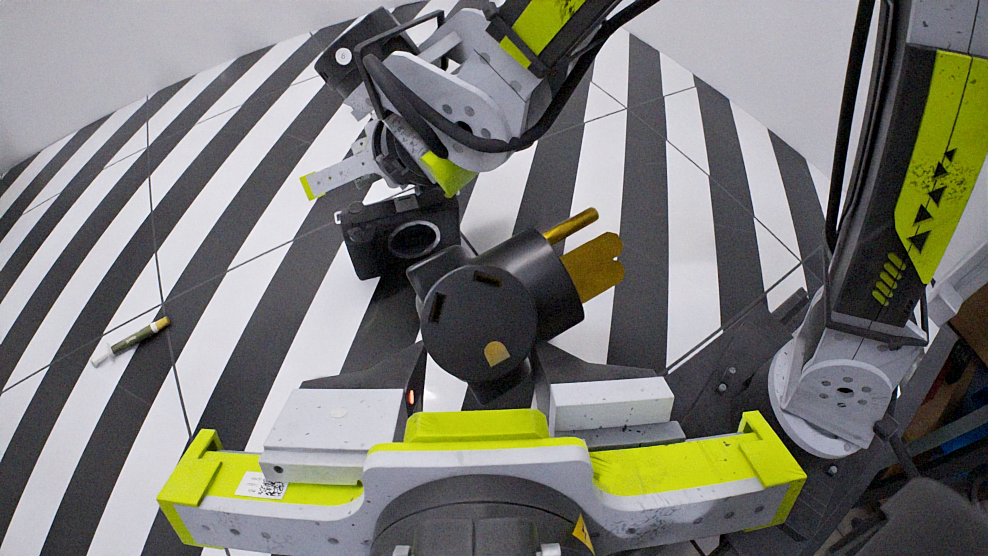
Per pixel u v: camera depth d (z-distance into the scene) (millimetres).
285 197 529
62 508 303
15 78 496
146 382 385
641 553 298
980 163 108
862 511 984
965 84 97
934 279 491
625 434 134
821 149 584
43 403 359
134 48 607
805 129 593
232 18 681
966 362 728
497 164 243
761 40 586
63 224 502
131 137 609
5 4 414
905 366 191
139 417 365
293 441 118
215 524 107
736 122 653
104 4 524
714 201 547
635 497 112
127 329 417
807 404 249
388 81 219
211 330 423
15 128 546
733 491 110
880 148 137
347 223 423
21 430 338
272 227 502
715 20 637
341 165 361
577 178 558
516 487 97
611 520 109
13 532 279
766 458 118
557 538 88
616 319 447
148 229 498
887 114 128
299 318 436
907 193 134
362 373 158
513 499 93
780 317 416
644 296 463
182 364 400
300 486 116
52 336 404
